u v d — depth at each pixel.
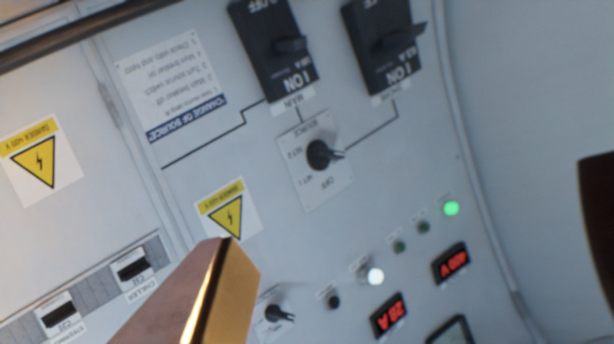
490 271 0.942
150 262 0.695
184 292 0.087
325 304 0.800
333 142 0.785
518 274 0.999
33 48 0.558
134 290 0.691
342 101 0.792
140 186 0.683
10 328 0.638
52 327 0.637
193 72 0.697
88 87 0.649
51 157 0.639
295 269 0.779
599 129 0.849
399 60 0.799
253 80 0.731
